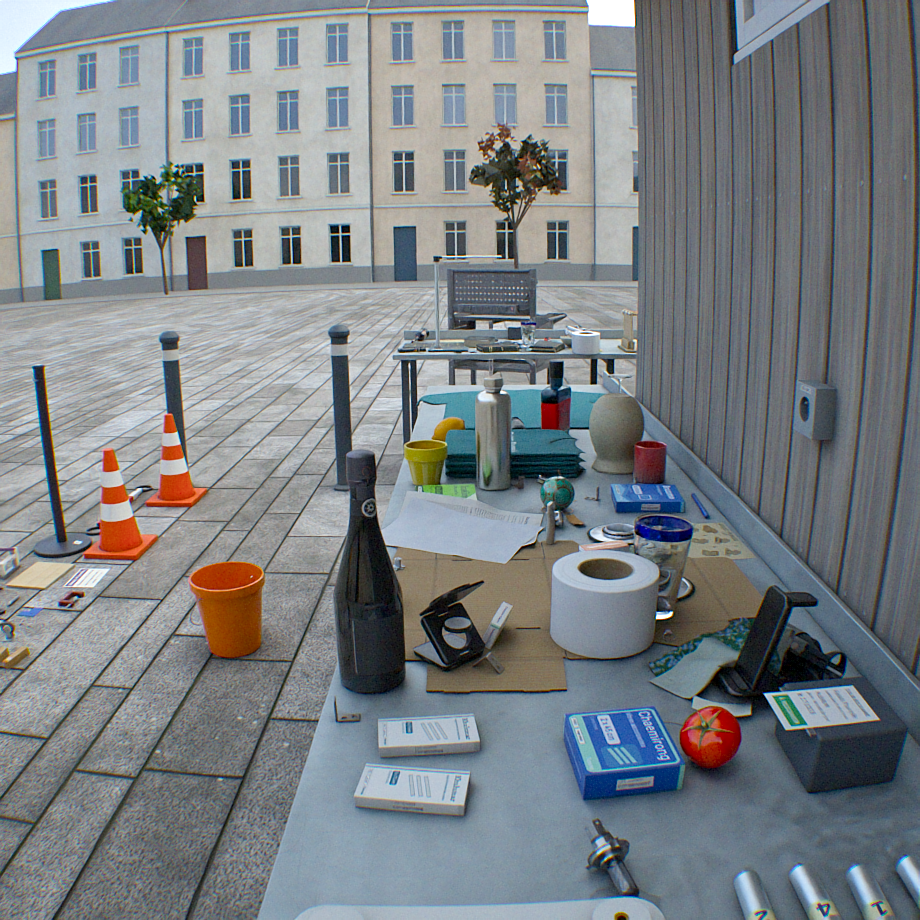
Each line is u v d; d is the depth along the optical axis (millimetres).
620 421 1926
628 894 618
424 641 1127
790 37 1159
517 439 2094
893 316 926
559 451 1978
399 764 843
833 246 1101
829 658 936
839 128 1030
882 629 952
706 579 1313
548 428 2320
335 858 690
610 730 841
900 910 562
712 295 1744
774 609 927
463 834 726
